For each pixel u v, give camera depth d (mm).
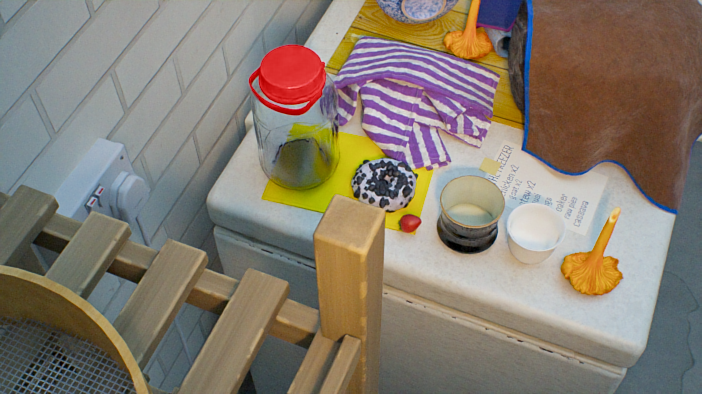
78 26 824
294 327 602
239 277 1187
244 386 1777
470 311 999
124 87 942
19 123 784
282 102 922
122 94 943
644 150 1008
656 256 992
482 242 974
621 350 934
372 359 613
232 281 622
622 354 939
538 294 963
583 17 974
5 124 765
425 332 1090
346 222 476
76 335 563
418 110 1104
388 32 1223
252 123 1160
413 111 1099
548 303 955
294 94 915
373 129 1078
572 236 1010
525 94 1018
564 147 1023
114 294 1079
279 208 1039
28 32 755
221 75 1177
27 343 576
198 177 1213
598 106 970
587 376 1011
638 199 1042
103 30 867
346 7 1261
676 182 1015
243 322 585
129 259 635
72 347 904
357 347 549
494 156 1085
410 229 995
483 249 982
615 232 1013
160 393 942
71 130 870
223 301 617
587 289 951
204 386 556
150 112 1018
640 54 950
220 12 1111
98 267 614
